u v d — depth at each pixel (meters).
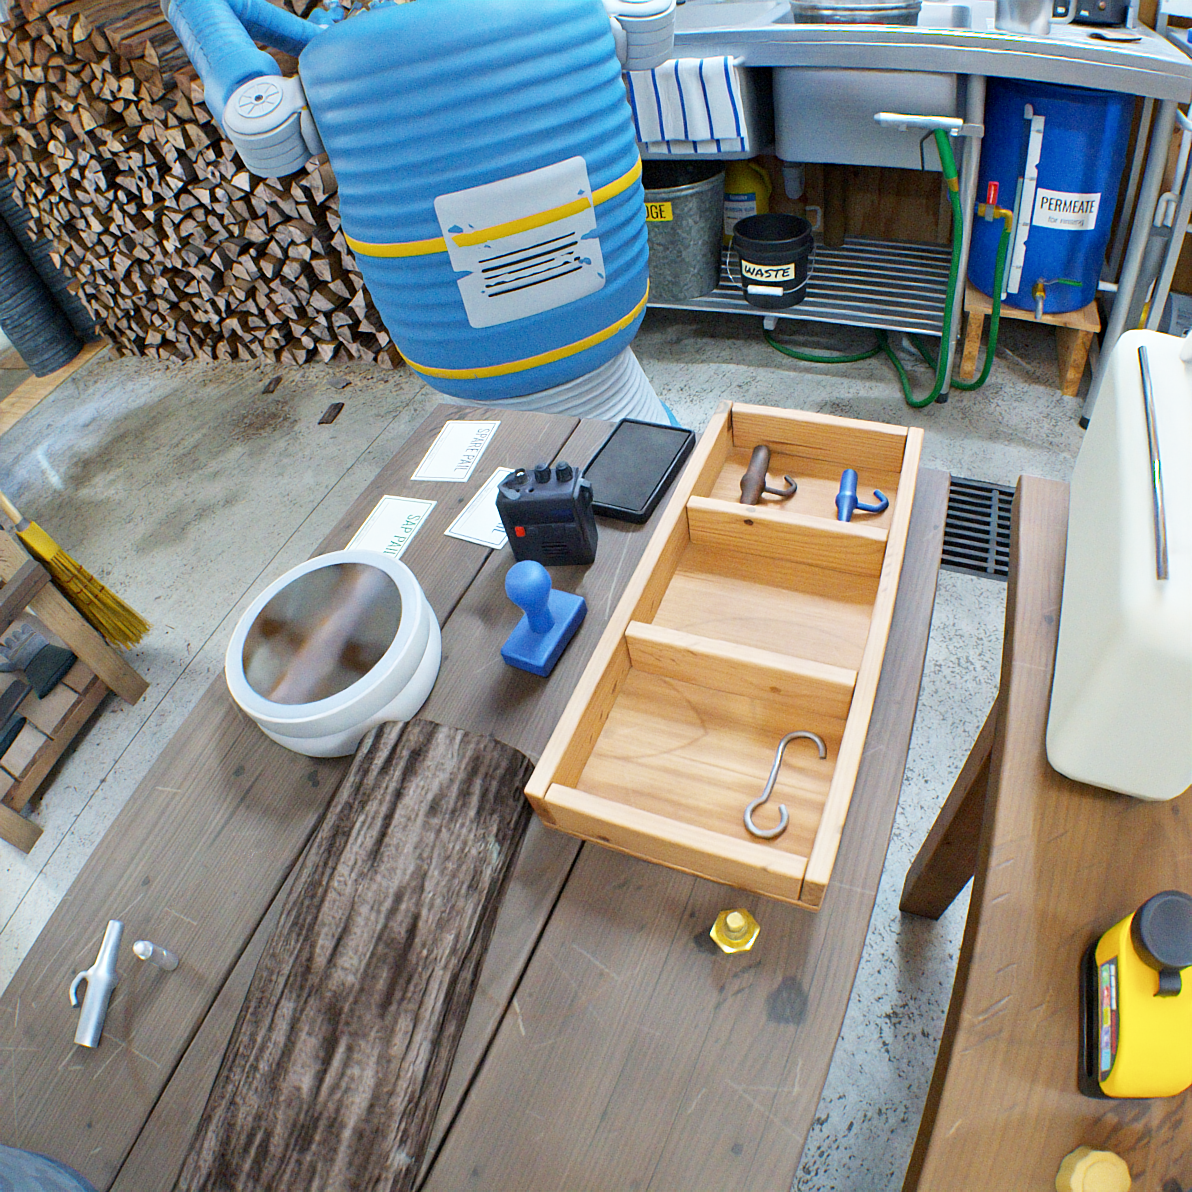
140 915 0.423
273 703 0.457
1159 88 0.999
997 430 1.668
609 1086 0.330
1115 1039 0.242
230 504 1.957
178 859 0.449
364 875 0.364
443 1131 0.324
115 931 0.400
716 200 1.712
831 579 0.515
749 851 0.357
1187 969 0.245
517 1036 0.353
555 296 1.020
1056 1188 0.235
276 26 1.165
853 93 1.307
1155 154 1.109
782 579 0.522
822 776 0.419
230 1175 0.263
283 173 0.943
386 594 0.507
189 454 2.194
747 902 0.385
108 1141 0.321
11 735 1.349
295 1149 0.273
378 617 0.493
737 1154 0.299
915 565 0.522
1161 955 0.239
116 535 1.973
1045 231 1.442
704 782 0.429
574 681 0.503
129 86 1.719
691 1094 0.322
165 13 0.951
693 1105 0.318
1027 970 0.306
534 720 0.487
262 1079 0.295
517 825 0.416
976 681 1.239
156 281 2.417
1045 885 0.331
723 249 2.086
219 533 1.876
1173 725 0.280
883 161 1.392
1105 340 1.448
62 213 2.275
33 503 2.223
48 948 0.410
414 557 0.611
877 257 1.953
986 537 1.454
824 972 0.352
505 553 0.596
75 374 2.948
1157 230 1.304
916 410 1.759
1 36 1.680
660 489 0.601
